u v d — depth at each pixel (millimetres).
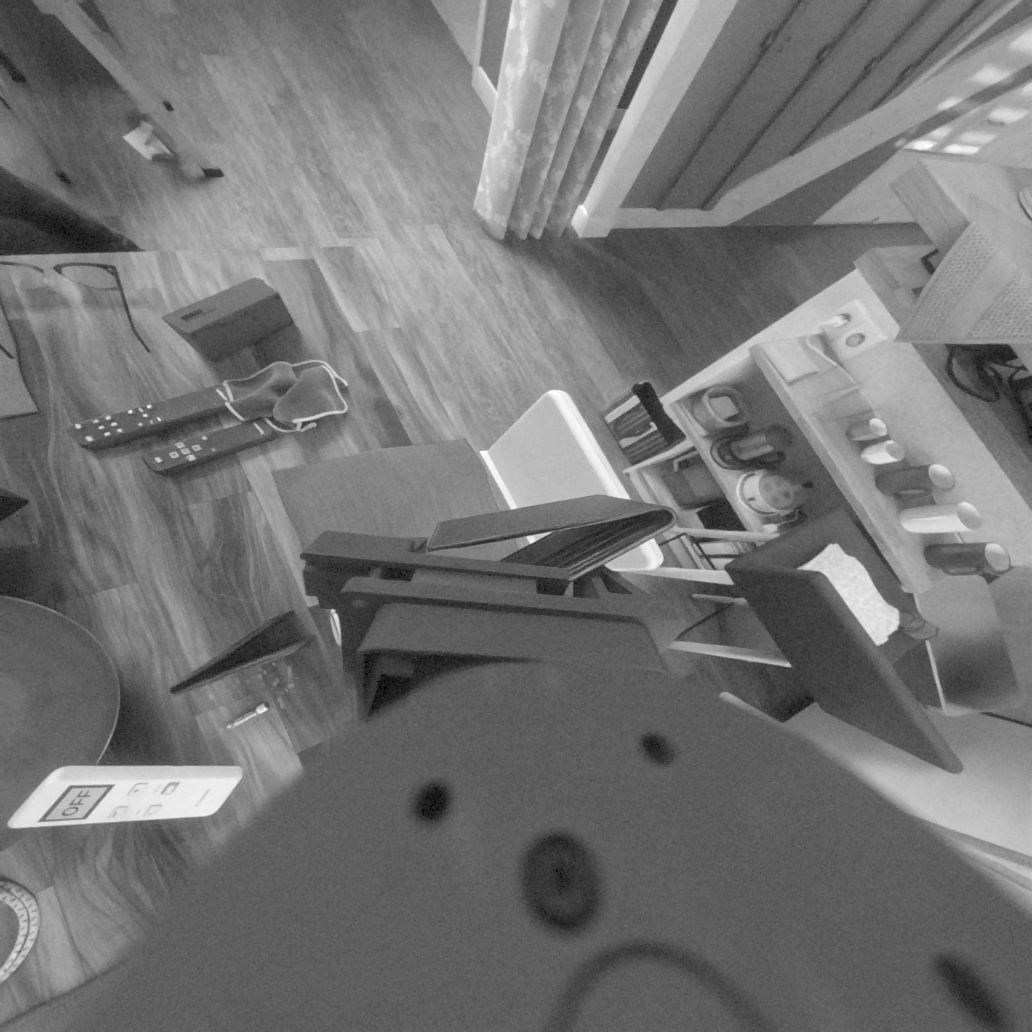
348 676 126
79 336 468
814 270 2303
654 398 1418
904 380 837
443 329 1480
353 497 503
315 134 1561
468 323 1519
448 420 572
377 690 126
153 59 1448
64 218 542
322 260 586
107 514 428
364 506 504
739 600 1174
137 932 351
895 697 495
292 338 540
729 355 1164
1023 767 952
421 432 555
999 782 934
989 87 1757
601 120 1277
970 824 864
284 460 494
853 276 834
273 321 513
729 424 1064
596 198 1657
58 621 362
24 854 345
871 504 815
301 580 463
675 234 2030
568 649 96
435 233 1594
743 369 1008
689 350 1823
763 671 1464
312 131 1561
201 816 383
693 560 1393
